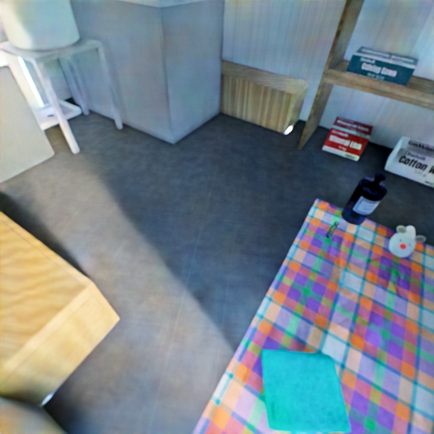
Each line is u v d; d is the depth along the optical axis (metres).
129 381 0.628
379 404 0.618
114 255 0.877
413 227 1.041
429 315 0.782
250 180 1.196
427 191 1.210
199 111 1.451
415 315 0.781
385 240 0.984
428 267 0.907
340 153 1.377
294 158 1.342
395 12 1.107
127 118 1.451
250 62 1.601
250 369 0.659
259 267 0.875
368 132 1.297
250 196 1.120
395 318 0.771
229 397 0.615
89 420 0.571
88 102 1.563
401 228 0.929
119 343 0.687
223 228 0.987
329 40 1.309
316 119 1.426
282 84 1.425
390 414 0.604
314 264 0.893
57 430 0.530
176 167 1.236
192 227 0.982
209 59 1.319
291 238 0.969
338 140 1.338
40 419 0.515
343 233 0.998
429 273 0.889
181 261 0.875
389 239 0.989
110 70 1.279
